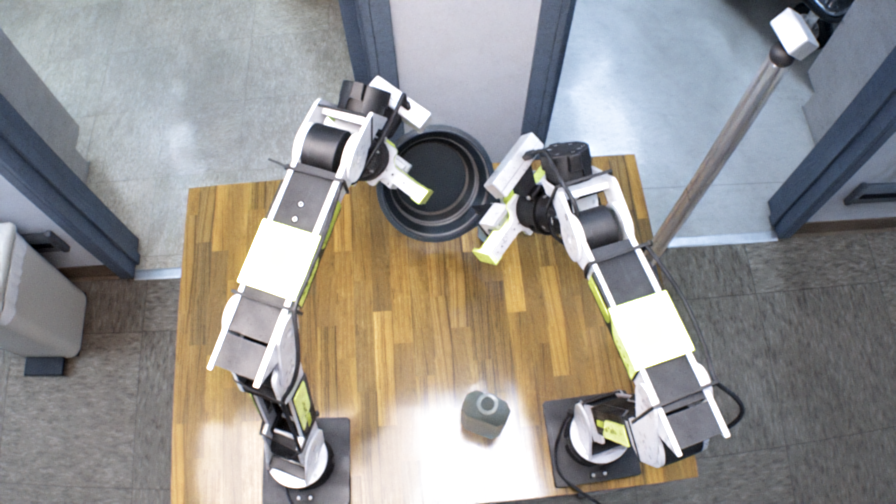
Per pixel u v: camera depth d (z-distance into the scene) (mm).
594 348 1136
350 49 1423
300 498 1025
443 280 1192
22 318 1693
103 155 2343
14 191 1583
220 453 1074
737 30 2530
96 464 1897
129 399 1981
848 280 2093
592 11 2567
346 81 799
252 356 672
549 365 1126
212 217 1251
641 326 690
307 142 737
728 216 2197
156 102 2432
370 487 1051
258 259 702
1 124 1398
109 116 2414
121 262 2054
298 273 695
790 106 2380
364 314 1169
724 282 2102
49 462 1896
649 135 2330
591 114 2368
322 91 2428
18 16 2665
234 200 1264
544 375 1120
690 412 642
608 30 2527
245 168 2304
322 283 1193
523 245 1216
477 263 1204
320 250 697
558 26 1169
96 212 1876
